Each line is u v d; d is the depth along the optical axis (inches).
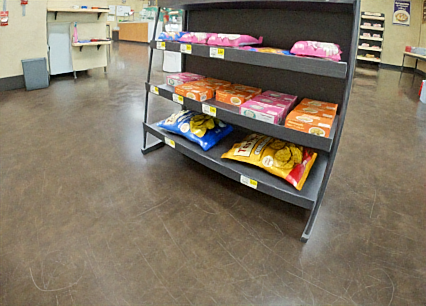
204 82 37.09
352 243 18.72
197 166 35.43
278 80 33.82
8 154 22.17
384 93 93.45
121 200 23.60
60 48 77.47
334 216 24.02
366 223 21.69
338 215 24.12
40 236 12.00
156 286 12.35
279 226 22.86
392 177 31.19
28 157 24.38
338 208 25.55
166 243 18.39
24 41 55.60
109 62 127.98
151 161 34.72
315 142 20.29
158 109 59.99
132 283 11.84
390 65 205.90
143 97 68.76
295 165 25.20
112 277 11.67
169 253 17.04
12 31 49.88
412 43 189.19
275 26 32.86
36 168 22.86
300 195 22.08
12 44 50.65
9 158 21.41
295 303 11.68
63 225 15.42
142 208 23.20
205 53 28.30
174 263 15.82
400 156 37.97
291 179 23.13
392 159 37.25
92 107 53.80
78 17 79.65
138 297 10.44
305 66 21.34
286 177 23.60
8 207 12.68
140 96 69.39
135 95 69.77
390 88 104.76
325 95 30.02
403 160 36.23
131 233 18.50
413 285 9.98
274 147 27.96
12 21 49.16
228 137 36.21
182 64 43.95
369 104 75.92
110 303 8.63
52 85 66.52
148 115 54.82
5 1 44.49
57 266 9.71
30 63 55.12
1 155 20.83
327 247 18.76
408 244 16.01
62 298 6.66
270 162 25.74
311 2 22.02
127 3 397.22
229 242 19.96
